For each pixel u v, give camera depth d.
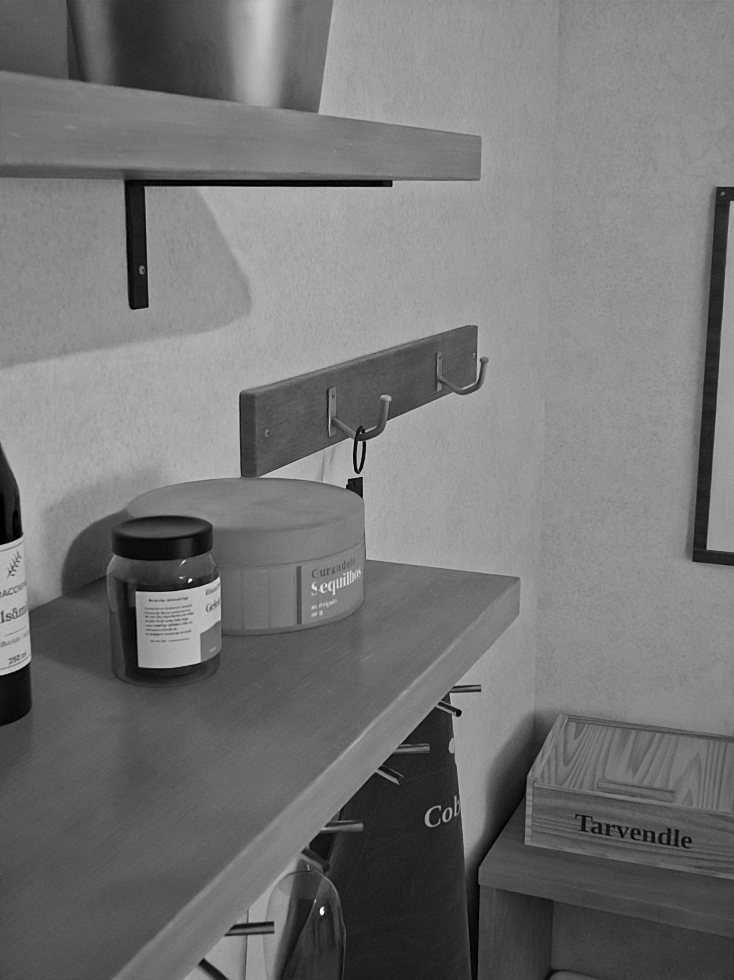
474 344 1.785
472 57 1.721
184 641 0.769
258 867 0.600
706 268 2.107
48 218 0.901
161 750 0.689
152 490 0.966
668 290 2.137
